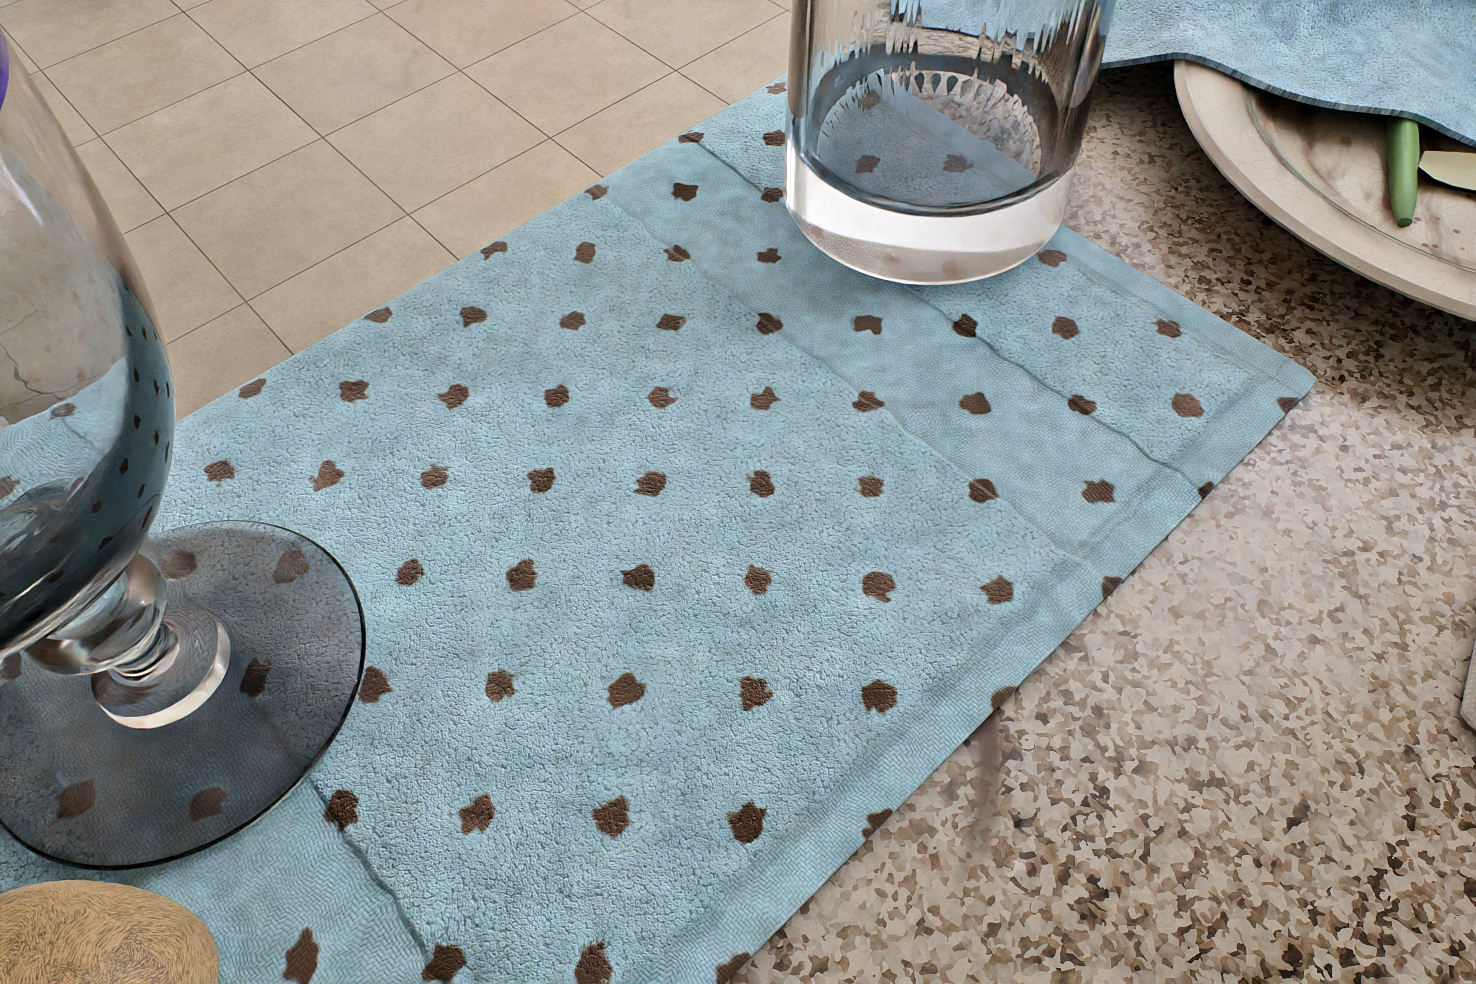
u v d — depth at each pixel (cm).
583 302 28.6
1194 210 30.5
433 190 174.3
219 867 19.7
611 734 21.0
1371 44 32.5
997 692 21.4
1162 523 23.8
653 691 21.6
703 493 24.6
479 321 28.1
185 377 150.4
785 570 23.2
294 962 18.7
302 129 185.5
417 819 20.1
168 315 158.1
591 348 27.5
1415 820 19.9
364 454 25.6
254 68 197.4
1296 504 24.3
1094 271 28.8
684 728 21.1
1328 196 29.6
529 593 23.1
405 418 26.3
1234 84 31.0
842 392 26.4
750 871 19.4
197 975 16.3
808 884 19.2
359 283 161.2
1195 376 26.4
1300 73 31.7
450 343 27.7
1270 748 20.8
